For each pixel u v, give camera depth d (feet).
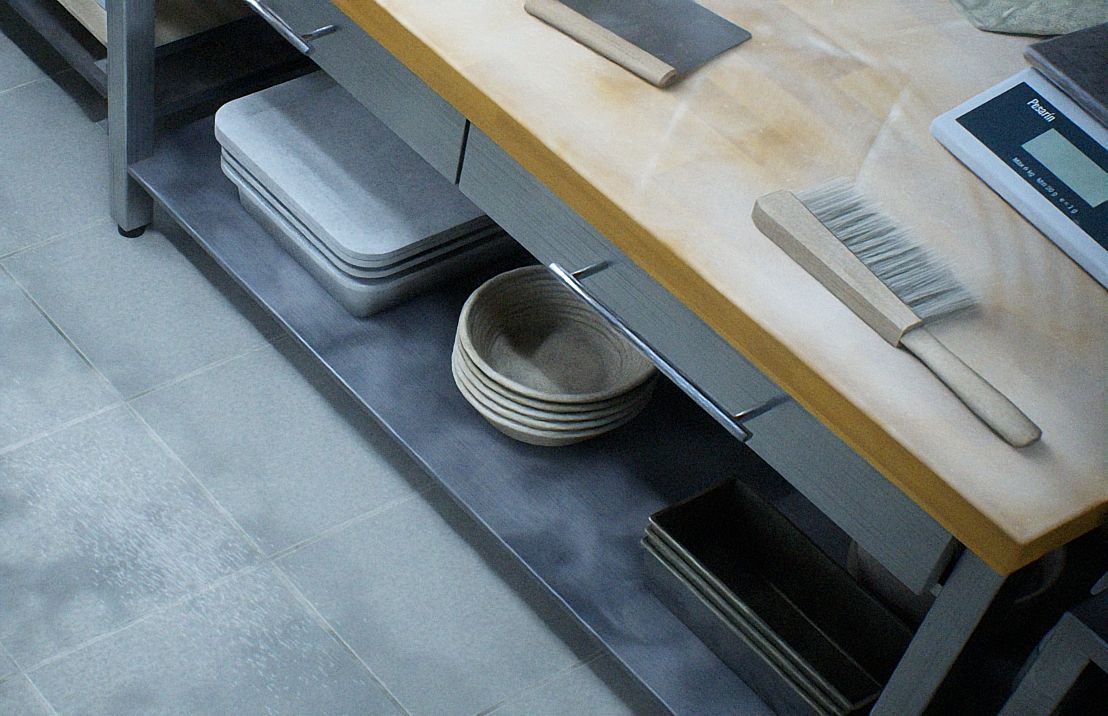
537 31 6.405
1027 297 5.751
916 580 5.768
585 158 6.027
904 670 6.135
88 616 8.155
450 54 6.307
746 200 5.948
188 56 9.504
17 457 8.668
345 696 7.978
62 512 8.489
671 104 6.211
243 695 7.954
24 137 9.986
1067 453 5.375
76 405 8.877
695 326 6.068
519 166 6.438
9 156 9.891
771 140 6.129
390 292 8.522
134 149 9.086
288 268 8.774
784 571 7.533
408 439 8.182
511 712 7.974
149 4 8.467
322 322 8.577
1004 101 6.065
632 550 7.880
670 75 6.219
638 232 5.891
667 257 5.833
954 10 6.600
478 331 8.073
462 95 6.310
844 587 7.314
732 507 7.634
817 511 8.060
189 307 9.300
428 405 8.307
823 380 5.516
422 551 8.465
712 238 5.835
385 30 6.499
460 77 6.273
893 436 5.389
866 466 5.715
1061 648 5.595
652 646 7.590
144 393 8.950
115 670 7.996
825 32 6.486
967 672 6.104
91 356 9.069
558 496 8.034
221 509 8.554
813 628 7.487
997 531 5.223
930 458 5.336
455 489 8.027
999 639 7.673
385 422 8.235
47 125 10.053
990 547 5.273
